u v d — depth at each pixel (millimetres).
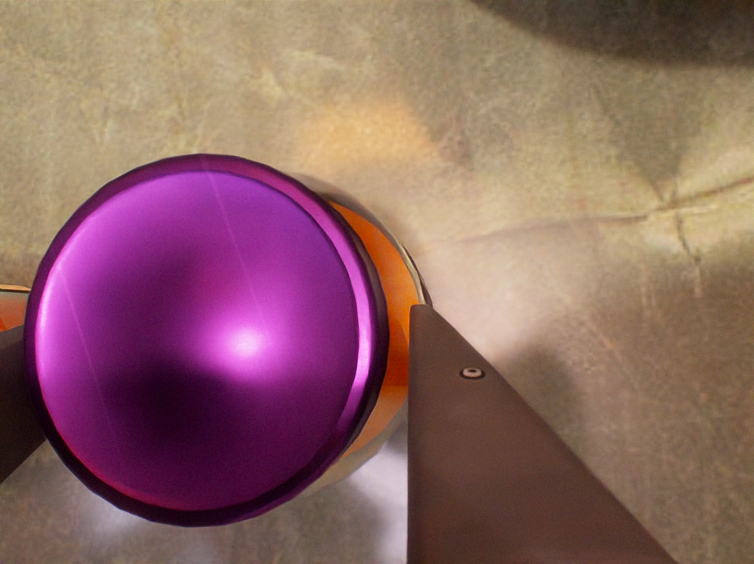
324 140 251
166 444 97
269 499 93
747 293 225
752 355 223
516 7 246
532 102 242
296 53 256
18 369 101
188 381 96
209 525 94
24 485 255
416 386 77
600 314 231
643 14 239
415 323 104
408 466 63
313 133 252
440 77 247
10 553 253
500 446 60
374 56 252
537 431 62
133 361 98
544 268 236
